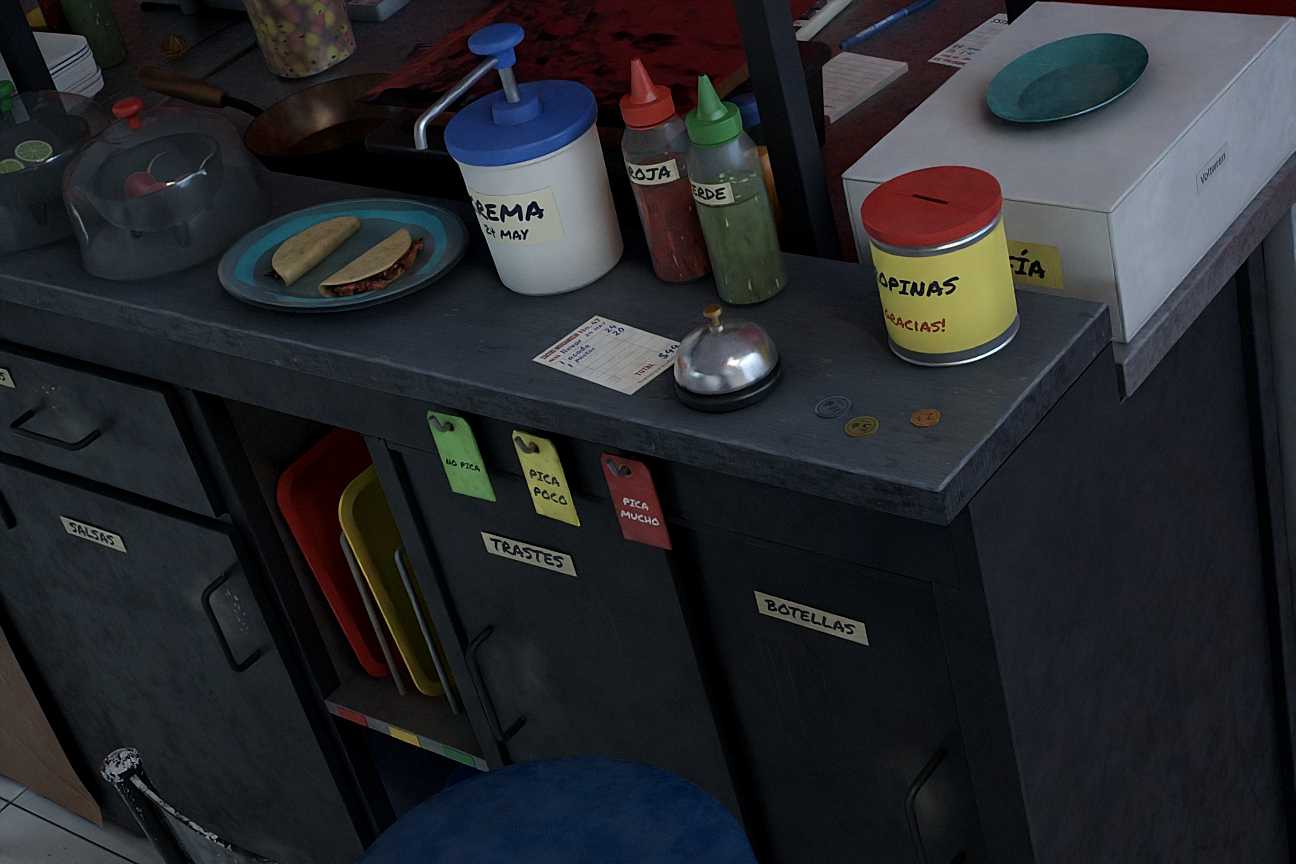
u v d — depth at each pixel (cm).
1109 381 164.5
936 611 164.3
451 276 190.6
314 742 236.9
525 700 207.4
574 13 212.2
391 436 192.3
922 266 154.5
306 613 228.8
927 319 157.2
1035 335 160.2
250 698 240.1
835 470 152.4
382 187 225.9
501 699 210.4
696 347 161.2
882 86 217.4
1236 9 312.2
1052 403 157.7
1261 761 216.0
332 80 241.7
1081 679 178.7
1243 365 193.2
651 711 194.4
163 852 151.9
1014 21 193.6
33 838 301.9
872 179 174.5
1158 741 194.1
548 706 205.3
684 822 167.0
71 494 238.0
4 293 215.9
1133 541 181.7
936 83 215.6
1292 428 200.6
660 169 173.0
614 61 199.4
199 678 245.1
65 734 287.5
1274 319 194.5
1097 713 182.5
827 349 165.5
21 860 298.4
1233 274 187.7
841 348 165.1
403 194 207.6
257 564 224.0
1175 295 172.4
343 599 230.7
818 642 176.0
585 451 175.2
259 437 220.7
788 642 178.5
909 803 171.6
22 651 279.3
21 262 215.4
